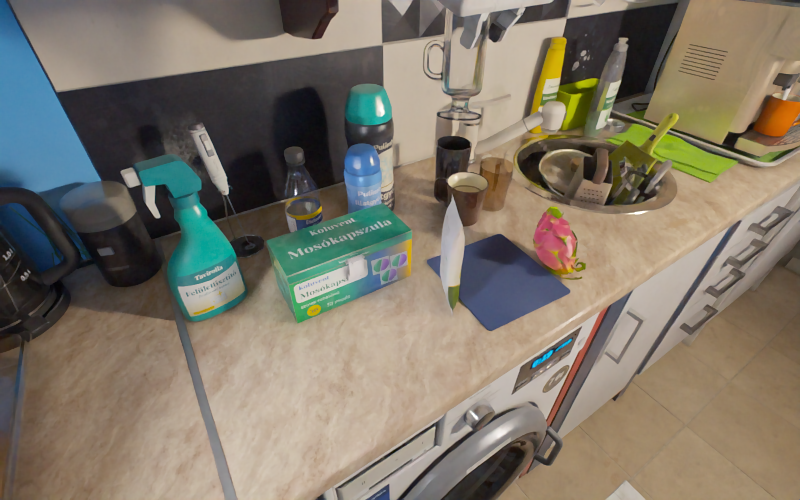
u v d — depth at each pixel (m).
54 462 0.477
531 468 1.313
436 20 0.896
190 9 0.643
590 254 0.786
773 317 1.871
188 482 0.462
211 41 0.682
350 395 0.548
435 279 0.727
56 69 0.594
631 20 1.272
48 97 0.605
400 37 0.875
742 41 1.019
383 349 0.607
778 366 1.663
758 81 1.020
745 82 1.041
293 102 0.816
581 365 0.942
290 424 0.516
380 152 0.778
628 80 1.445
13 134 0.605
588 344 0.888
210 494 0.452
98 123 0.656
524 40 1.069
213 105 0.737
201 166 0.783
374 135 0.749
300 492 0.456
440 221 0.868
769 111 1.076
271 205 0.909
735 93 1.066
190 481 0.463
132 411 0.528
